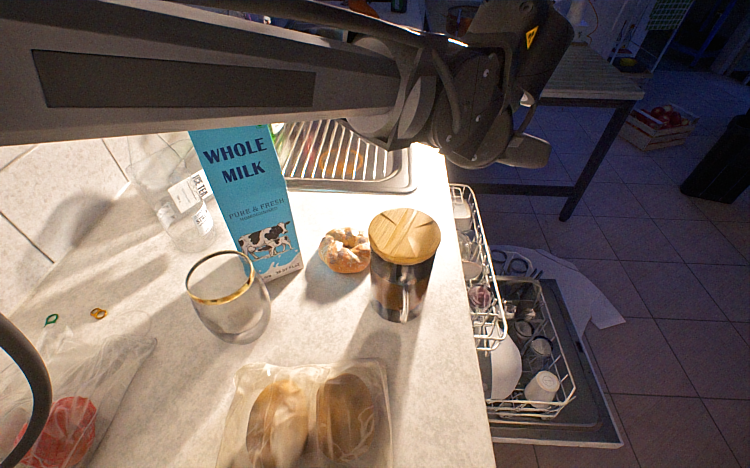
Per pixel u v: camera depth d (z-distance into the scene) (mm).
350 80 130
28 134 78
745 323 1499
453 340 447
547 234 1866
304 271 523
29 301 477
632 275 1676
